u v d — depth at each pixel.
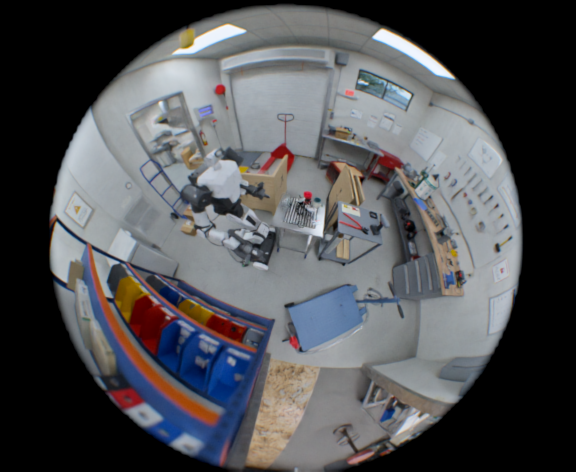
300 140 2.681
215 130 2.149
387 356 0.943
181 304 0.758
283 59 0.790
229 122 2.428
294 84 1.418
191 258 1.597
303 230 1.073
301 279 1.523
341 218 1.012
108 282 0.361
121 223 0.896
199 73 0.743
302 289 1.462
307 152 2.947
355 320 1.113
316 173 2.659
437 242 0.801
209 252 1.659
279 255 1.672
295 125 2.334
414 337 0.988
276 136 2.699
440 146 0.796
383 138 1.902
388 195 2.375
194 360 0.352
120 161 0.585
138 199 1.040
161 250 1.628
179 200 2.014
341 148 2.597
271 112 2.109
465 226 0.597
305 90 1.511
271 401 0.737
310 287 1.474
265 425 0.491
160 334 0.321
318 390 0.819
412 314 1.186
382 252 1.714
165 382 0.085
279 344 1.138
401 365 0.690
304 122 2.213
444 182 0.914
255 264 1.415
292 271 1.571
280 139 2.763
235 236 0.685
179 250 1.649
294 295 1.426
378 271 1.562
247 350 0.428
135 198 0.972
